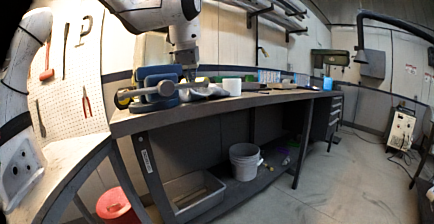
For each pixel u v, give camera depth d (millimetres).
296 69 2001
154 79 241
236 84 514
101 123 673
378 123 2553
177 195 974
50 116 380
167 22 231
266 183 1140
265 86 808
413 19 902
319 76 2686
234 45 1200
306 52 2089
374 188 1171
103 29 489
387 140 1824
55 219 79
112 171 805
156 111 322
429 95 1312
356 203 1046
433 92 1196
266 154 1578
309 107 1024
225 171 1294
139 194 993
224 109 457
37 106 273
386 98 2255
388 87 2142
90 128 623
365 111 2750
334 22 2538
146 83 236
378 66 1998
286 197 1239
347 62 1794
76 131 551
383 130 2483
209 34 1010
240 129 1574
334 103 1464
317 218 983
